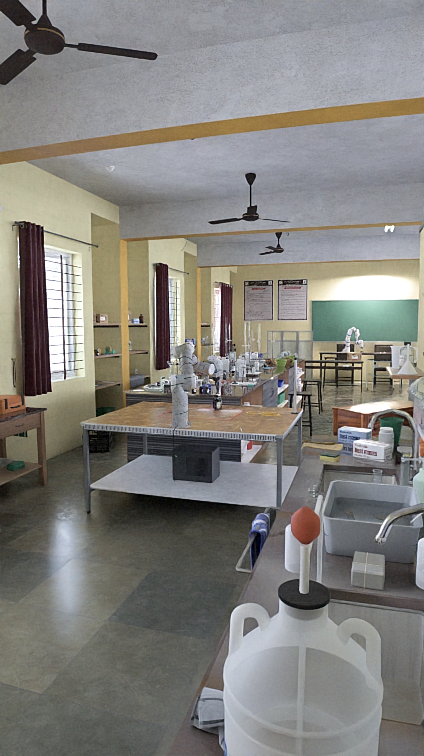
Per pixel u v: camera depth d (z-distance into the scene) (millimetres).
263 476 4592
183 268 10537
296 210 6893
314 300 14418
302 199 6853
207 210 7266
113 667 2318
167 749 1844
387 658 1349
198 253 11341
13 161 4016
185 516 4230
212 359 4570
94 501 4600
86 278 6826
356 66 2985
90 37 3105
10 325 5353
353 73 2994
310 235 10222
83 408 6842
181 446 4607
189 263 11428
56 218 6104
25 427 4760
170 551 3563
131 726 1957
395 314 13807
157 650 2447
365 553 1484
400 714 1222
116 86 3457
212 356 4609
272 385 7005
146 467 4909
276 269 14676
